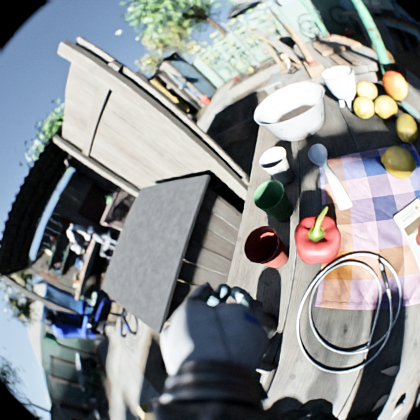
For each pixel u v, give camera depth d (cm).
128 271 93.9
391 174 20.2
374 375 9.3
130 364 148.2
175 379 6.5
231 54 410.0
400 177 18.5
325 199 31.0
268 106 50.3
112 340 206.3
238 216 122.0
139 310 75.4
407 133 16.9
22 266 166.6
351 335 16.5
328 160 34.0
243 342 9.3
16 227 135.4
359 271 20.7
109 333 224.4
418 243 13.9
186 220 89.9
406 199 18.1
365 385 9.2
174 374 6.8
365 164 26.8
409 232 15.9
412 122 15.0
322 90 32.6
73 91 60.3
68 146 107.6
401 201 18.8
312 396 13.6
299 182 37.6
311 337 20.7
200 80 475.7
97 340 255.0
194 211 90.3
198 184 99.9
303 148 41.1
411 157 15.2
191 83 442.7
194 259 89.5
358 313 17.6
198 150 88.7
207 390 5.2
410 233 15.7
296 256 30.6
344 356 15.1
